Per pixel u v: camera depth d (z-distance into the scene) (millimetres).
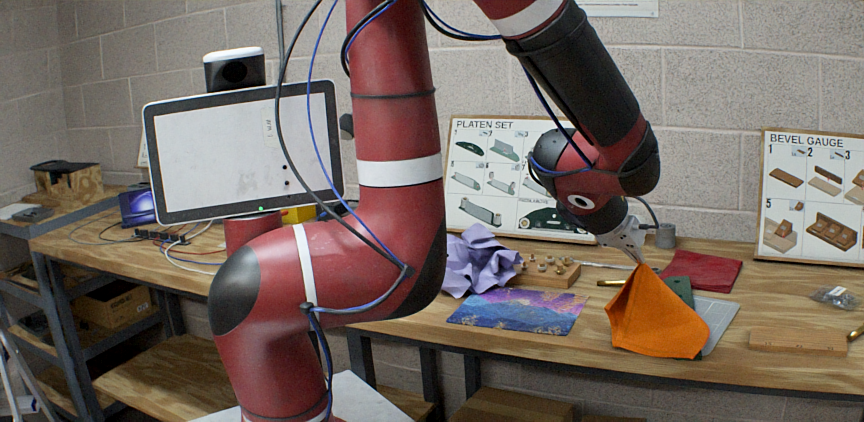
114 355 2884
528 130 1753
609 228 1020
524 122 1760
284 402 899
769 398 1681
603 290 1387
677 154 1632
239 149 836
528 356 1210
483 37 780
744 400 1718
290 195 871
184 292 1679
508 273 1435
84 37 2567
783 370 997
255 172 850
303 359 916
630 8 1575
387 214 820
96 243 1906
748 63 1484
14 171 2540
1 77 2409
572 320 1259
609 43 1632
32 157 2629
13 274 2416
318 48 2020
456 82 1850
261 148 845
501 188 1770
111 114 2591
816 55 1398
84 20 2540
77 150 2792
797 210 1433
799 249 1423
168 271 1645
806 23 1386
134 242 1907
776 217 1455
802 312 1186
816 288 1282
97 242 1929
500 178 1774
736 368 1035
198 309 2646
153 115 789
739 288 1330
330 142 871
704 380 1067
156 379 2278
